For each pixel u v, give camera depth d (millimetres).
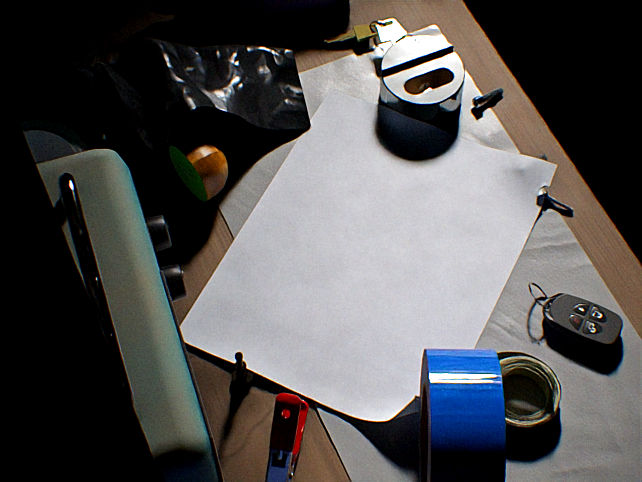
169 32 1116
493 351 831
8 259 467
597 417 919
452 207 1015
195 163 978
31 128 1005
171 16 1126
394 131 1053
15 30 1119
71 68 1071
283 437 861
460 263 988
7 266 466
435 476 775
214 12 1095
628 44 2231
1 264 466
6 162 490
